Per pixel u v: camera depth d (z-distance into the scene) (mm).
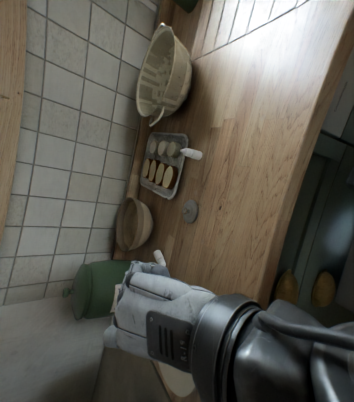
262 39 530
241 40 582
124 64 848
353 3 401
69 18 749
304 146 426
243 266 488
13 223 782
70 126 800
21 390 938
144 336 186
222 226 548
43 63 736
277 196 444
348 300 597
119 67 847
